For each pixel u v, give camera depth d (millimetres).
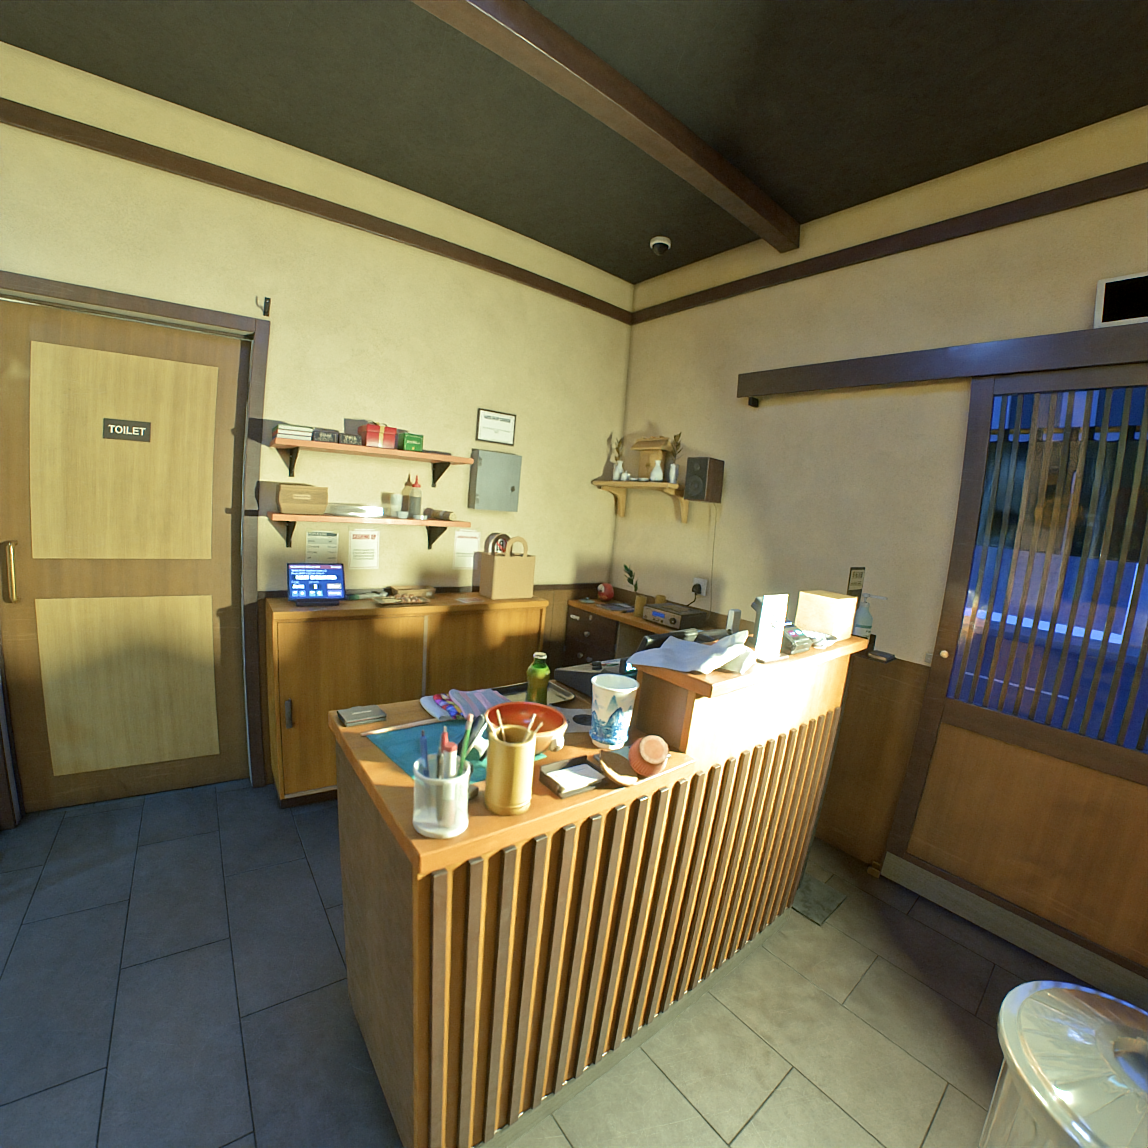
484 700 1170
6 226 1381
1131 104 1185
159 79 1466
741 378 2384
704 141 1693
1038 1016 761
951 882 1628
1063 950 1338
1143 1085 629
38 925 1253
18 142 1353
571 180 2035
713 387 2612
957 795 1644
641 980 1080
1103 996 808
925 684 1789
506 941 789
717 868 1202
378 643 2169
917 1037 1162
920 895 1711
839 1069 1088
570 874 872
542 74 1341
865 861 1941
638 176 1960
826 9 1116
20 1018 995
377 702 2202
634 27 1253
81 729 1790
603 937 950
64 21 1223
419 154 1905
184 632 1989
